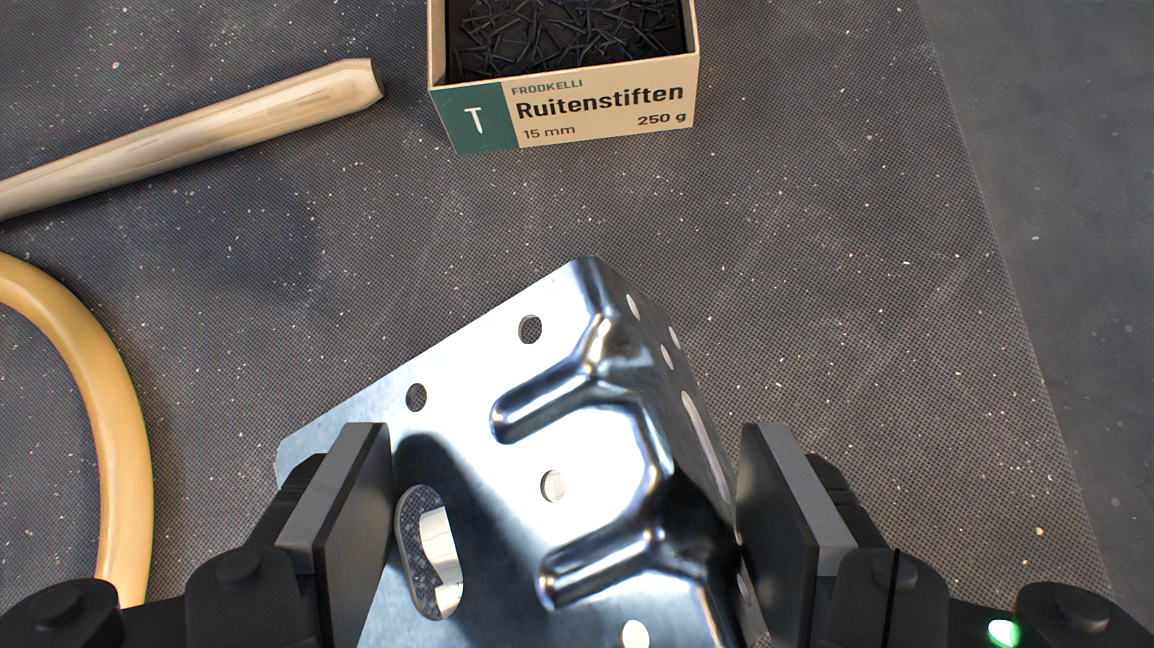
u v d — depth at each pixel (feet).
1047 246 3.756
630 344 0.438
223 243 1.054
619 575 0.385
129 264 1.062
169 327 1.028
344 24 1.133
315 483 0.365
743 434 0.431
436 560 0.862
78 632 0.267
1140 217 3.743
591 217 1.001
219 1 1.171
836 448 0.886
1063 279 3.703
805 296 0.940
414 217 1.031
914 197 0.959
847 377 0.907
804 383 0.911
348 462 0.383
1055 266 3.724
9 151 1.139
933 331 0.910
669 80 0.921
